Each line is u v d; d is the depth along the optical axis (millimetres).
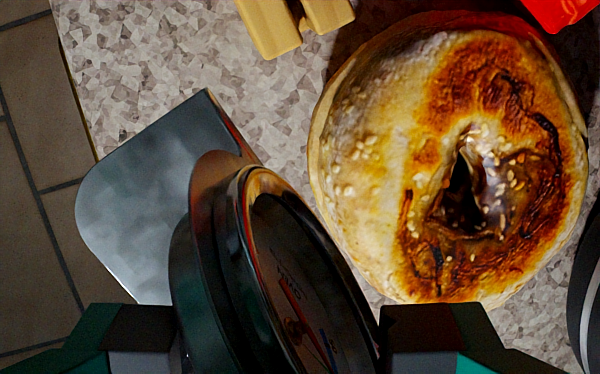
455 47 185
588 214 252
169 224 130
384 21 214
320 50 214
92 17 198
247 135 219
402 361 85
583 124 205
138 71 206
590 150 243
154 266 133
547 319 265
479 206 211
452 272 210
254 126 219
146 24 202
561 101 199
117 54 204
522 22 191
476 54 186
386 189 195
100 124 210
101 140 212
